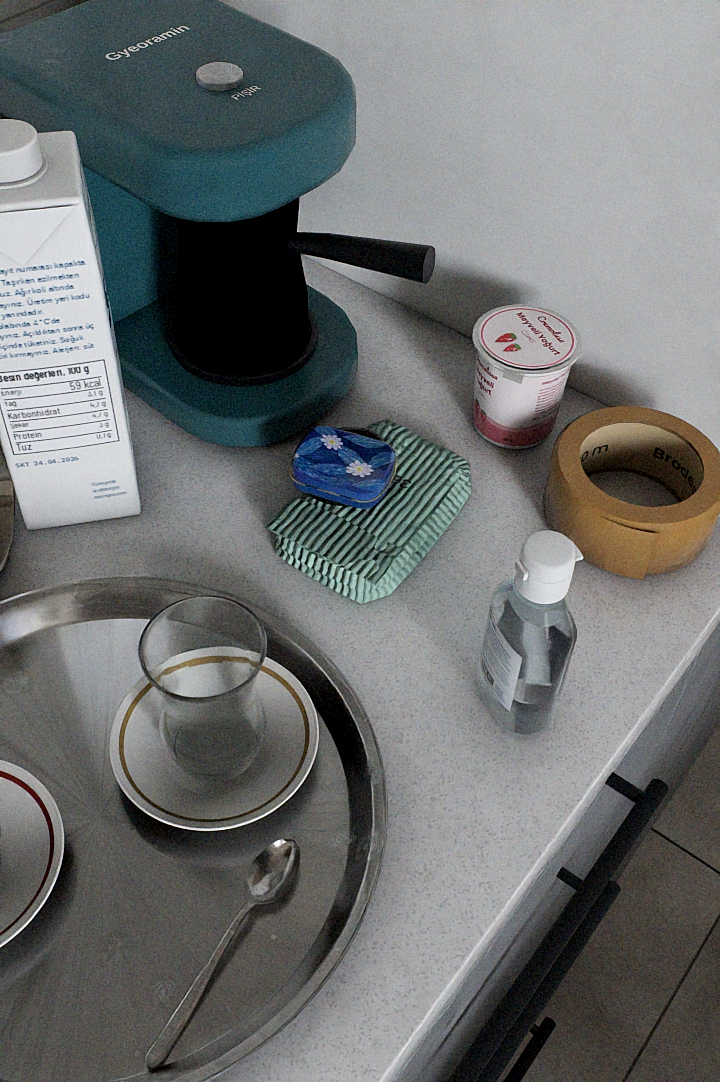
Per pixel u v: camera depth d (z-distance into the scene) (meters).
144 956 0.501
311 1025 0.487
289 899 0.520
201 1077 0.455
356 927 0.497
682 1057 1.339
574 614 0.642
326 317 0.767
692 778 1.590
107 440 0.630
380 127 0.744
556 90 0.645
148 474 0.706
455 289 0.789
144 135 0.581
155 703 0.575
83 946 0.503
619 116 0.630
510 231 0.727
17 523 0.675
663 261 0.668
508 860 0.541
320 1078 0.473
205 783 0.552
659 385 0.725
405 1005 0.494
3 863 0.522
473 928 0.518
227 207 0.589
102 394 0.605
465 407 0.756
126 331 0.751
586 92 0.634
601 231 0.683
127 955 0.501
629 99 0.620
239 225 0.728
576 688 0.608
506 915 0.540
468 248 0.759
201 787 0.551
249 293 0.678
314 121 0.597
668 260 0.666
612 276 0.698
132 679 0.599
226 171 0.574
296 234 0.671
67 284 0.549
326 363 0.735
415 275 0.645
